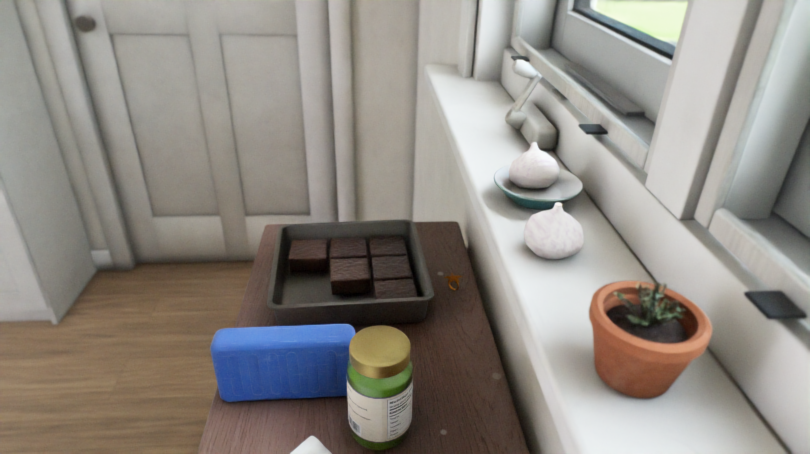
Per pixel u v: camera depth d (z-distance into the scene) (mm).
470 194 612
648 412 332
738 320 354
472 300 841
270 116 2050
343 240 922
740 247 362
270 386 646
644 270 466
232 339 617
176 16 1846
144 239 2260
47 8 1768
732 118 368
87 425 1605
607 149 545
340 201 2190
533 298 426
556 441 568
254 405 656
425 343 755
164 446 1550
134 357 1848
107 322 1997
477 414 652
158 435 1581
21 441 1553
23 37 1810
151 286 2188
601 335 325
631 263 472
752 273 362
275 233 997
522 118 708
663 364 312
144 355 1857
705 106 384
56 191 1988
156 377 1773
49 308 1946
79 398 1691
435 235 1004
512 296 442
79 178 2081
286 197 2222
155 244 2276
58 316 1987
